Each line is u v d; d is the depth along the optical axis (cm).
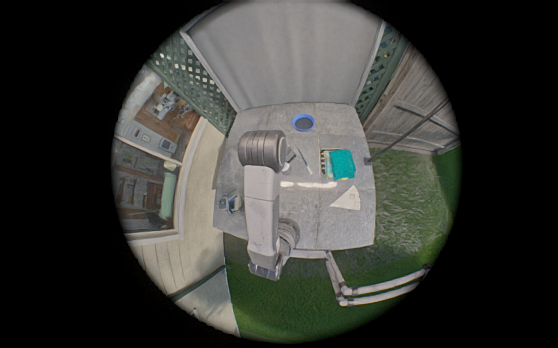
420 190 99.0
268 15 17.5
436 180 85.4
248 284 103.0
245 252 129.4
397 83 39.5
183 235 67.9
